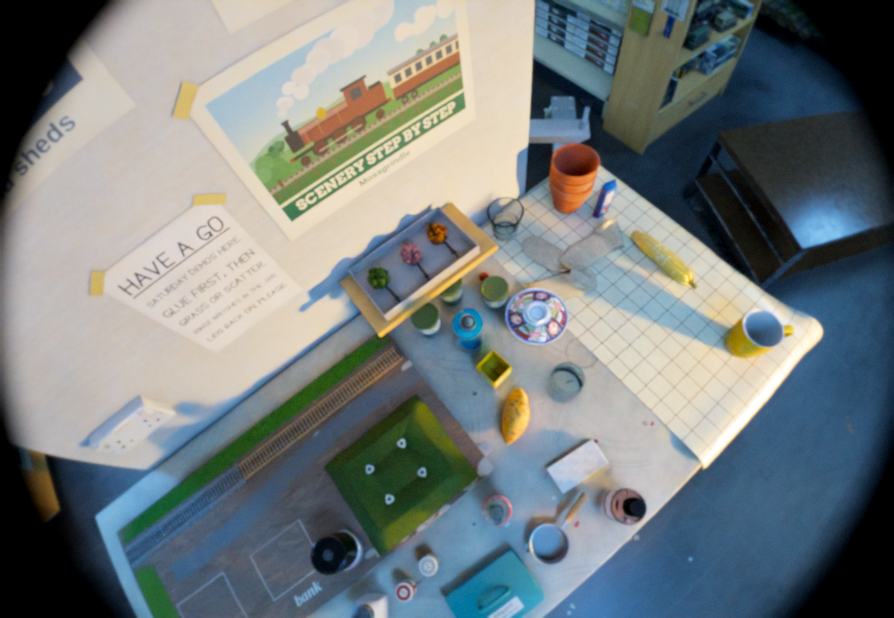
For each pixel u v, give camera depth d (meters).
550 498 0.773
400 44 0.553
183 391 0.782
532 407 0.850
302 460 0.836
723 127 2.126
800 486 1.366
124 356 0.623
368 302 0.819
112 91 0.368
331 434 0.852
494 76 0.716
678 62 1.642
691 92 1.943
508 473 0.802
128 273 0.529
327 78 0.523
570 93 2.306
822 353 1.558
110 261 0.500
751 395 0.796
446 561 0.747
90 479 1.700
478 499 0.788
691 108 2.096
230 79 0.444
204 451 0.891
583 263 0.965
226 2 0.381
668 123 2.034
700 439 0.775
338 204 0.703
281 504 0.802
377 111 0.615
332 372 0.910
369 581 0.746
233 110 0.474
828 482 1.350
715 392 0.813
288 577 0.741
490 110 0.777
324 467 0.823
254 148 0.529
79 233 0.446
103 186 0.430
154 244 0.528
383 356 0.909
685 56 1.656
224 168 0.523
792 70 2.289
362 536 0.761
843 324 1.594
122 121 0.397
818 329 0.855
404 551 0.763
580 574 0.710
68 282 0.475
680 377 0.837
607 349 0.881
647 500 0.749
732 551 1.316
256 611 0.718
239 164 0.532
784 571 1.251
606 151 2.135
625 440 0.801
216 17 0.387
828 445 1.407
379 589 0.738
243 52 0.433
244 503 0.810
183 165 0.482
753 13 1.743
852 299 1.632
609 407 0.832
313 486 0.811
